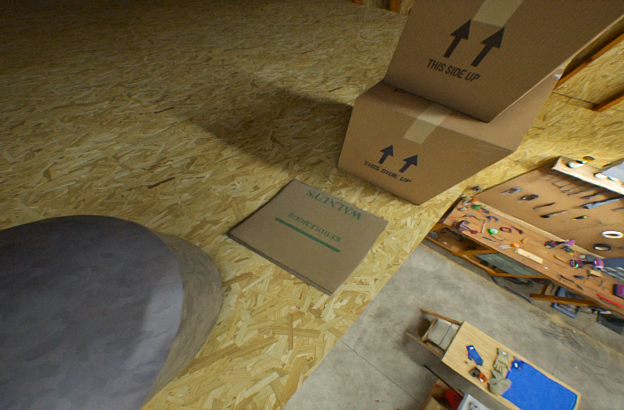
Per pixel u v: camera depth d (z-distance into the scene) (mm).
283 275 517
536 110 393
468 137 356
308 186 649
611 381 2410
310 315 470
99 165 707
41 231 311
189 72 1048
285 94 949
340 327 458
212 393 398
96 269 275
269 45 1225
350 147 563
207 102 910
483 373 1807
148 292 277
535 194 2094
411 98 411
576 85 1399
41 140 771
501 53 290
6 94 930
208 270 433
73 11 1499
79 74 1028
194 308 334
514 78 302
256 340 444
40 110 869
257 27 1370
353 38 1289
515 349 2567
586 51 1259
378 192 657
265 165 714
